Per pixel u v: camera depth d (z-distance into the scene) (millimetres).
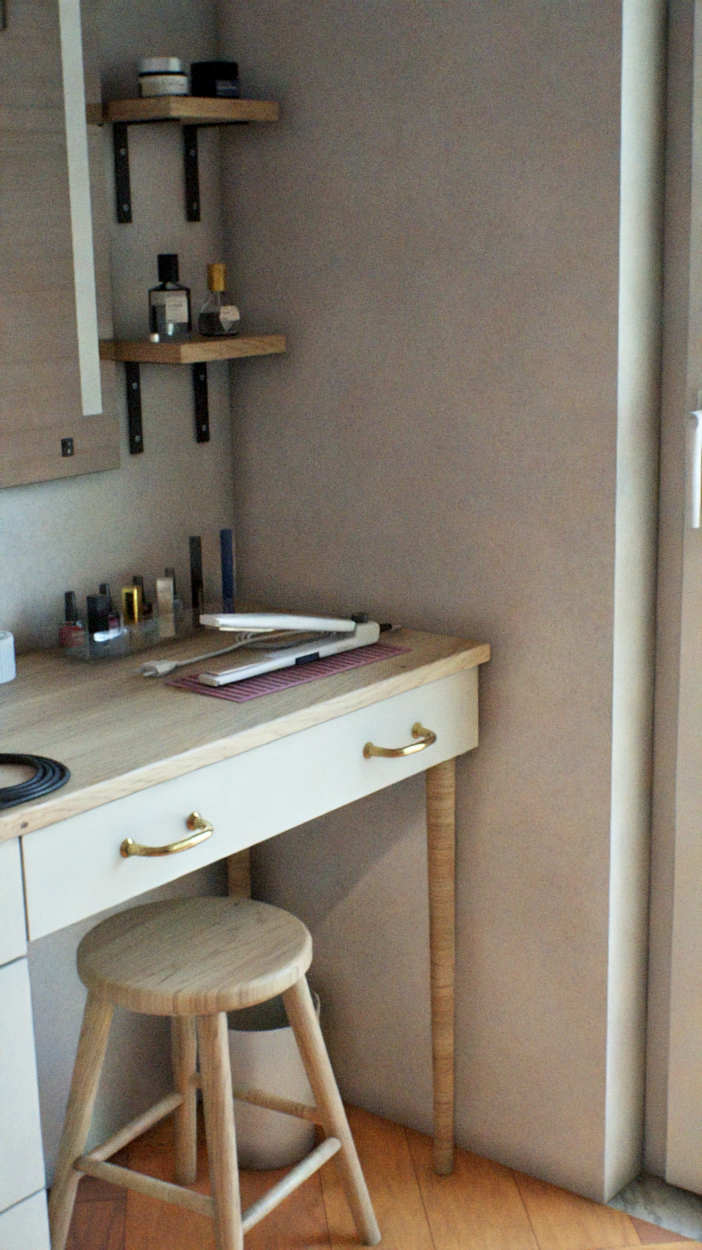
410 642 2151
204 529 2376
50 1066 2281
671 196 1997
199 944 2017
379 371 2201
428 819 2200
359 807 2379
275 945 2005
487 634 2175
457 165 2060
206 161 2281
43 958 2245
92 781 1644
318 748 1916
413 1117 2435
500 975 2277
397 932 2381
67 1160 2029
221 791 1796
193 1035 2197
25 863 1592
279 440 2335
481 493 2137
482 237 2058
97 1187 2310
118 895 1695
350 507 2278
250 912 2101
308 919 2489
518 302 2045
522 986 2256
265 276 2291
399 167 2115
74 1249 2170
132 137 2171
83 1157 2031
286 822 1889
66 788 1625
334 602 2331
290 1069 2306
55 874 1624
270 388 2326
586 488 2037
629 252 1960
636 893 2192
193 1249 2165
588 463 2028
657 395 2057
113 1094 2386
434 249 2107
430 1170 2334
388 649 2110
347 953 2452
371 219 2159
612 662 2063
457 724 2129
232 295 2336
